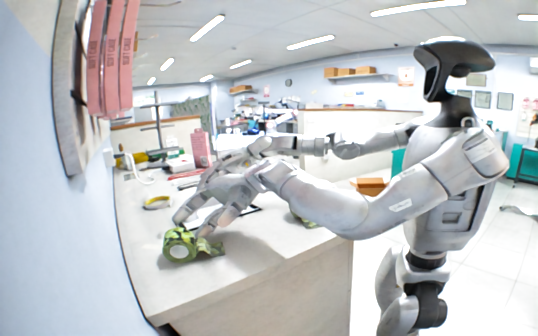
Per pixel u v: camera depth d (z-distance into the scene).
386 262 0.687
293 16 2.534
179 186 0.716
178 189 0.680
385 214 0.291
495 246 1.768
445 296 1.263
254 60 5.301
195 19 2.129
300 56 5.216
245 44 3.730
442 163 0.279
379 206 0.296
